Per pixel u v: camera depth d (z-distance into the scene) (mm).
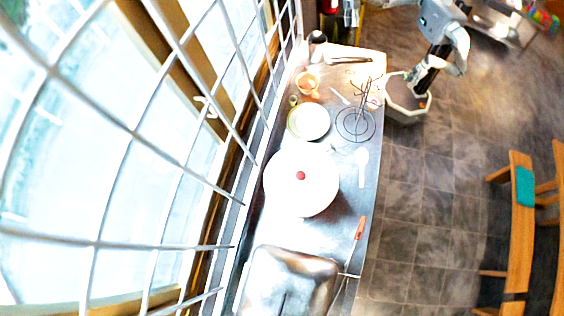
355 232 947
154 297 545
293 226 987
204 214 594
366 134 1096
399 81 1884
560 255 758
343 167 1053
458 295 1421
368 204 982
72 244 201
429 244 1623
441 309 1409
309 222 986
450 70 1170
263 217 1015
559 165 950
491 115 1934
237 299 743
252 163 969
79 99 191
